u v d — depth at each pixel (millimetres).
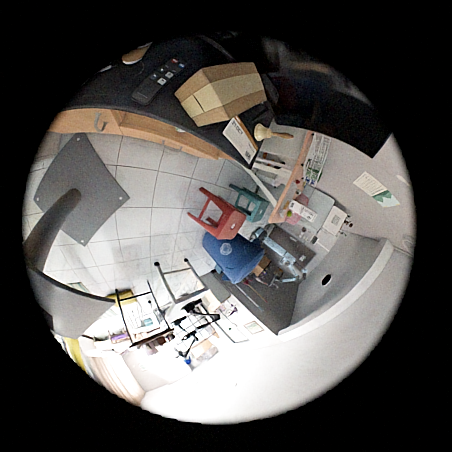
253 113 262
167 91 101
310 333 802
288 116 214
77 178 240
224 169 1018
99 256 562
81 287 433
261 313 1723
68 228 279
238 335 2034
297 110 162
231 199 1389
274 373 496
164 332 679
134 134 302
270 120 325
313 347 509
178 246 1219
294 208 637
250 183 1464
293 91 98
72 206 222
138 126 232
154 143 495
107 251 612
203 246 1497
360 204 480
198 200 1043
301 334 939
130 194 579
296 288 2736
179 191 847
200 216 928
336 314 633
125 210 606
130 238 739
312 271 2615
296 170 399
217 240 1280
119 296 821
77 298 58
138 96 72
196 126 207
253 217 1079
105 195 440
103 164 338
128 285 944
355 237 1186
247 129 301
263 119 303
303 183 725
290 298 2280
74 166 190
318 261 2515
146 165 551
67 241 289
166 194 782
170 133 334
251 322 1649
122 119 165
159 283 1026
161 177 675
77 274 394
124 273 836
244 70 62
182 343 1308
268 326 1455
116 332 1159
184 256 1408
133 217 679
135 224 719
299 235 2993
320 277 1889
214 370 1339
